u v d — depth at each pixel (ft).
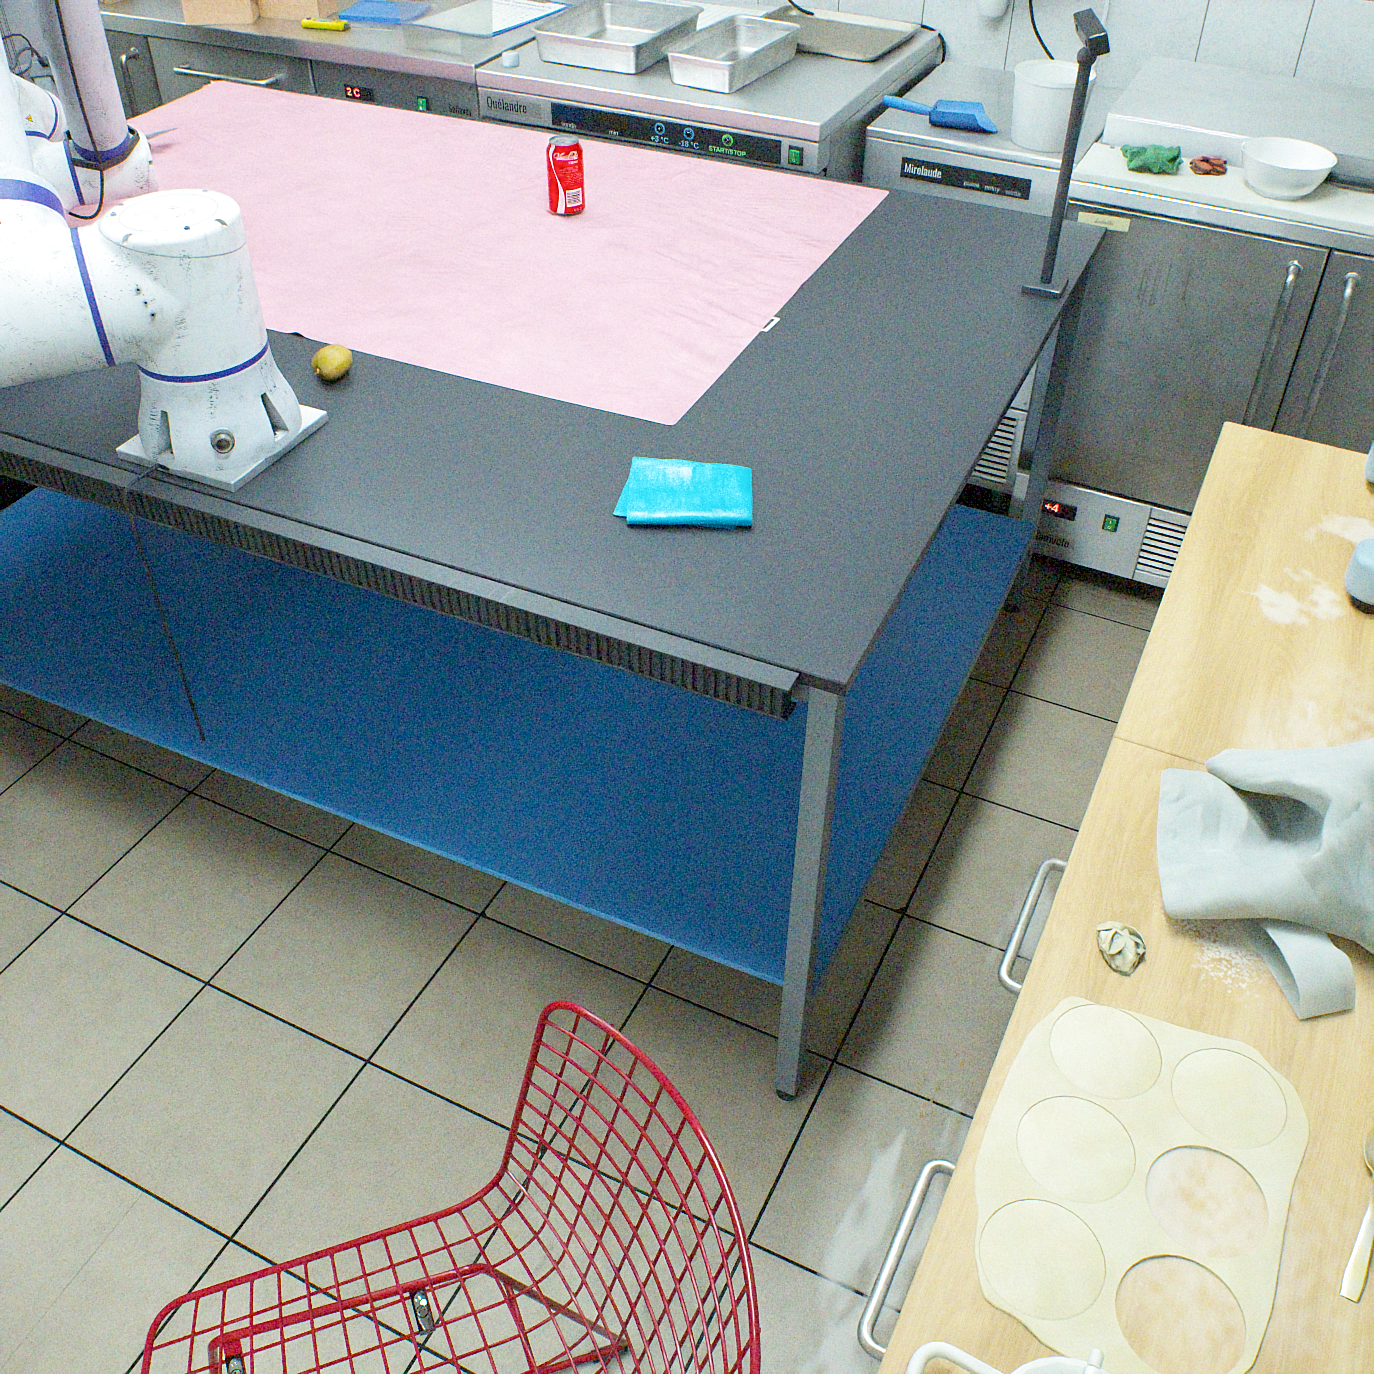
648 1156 5.946
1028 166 8.055
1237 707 3.936
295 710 7.065
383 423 5.585
